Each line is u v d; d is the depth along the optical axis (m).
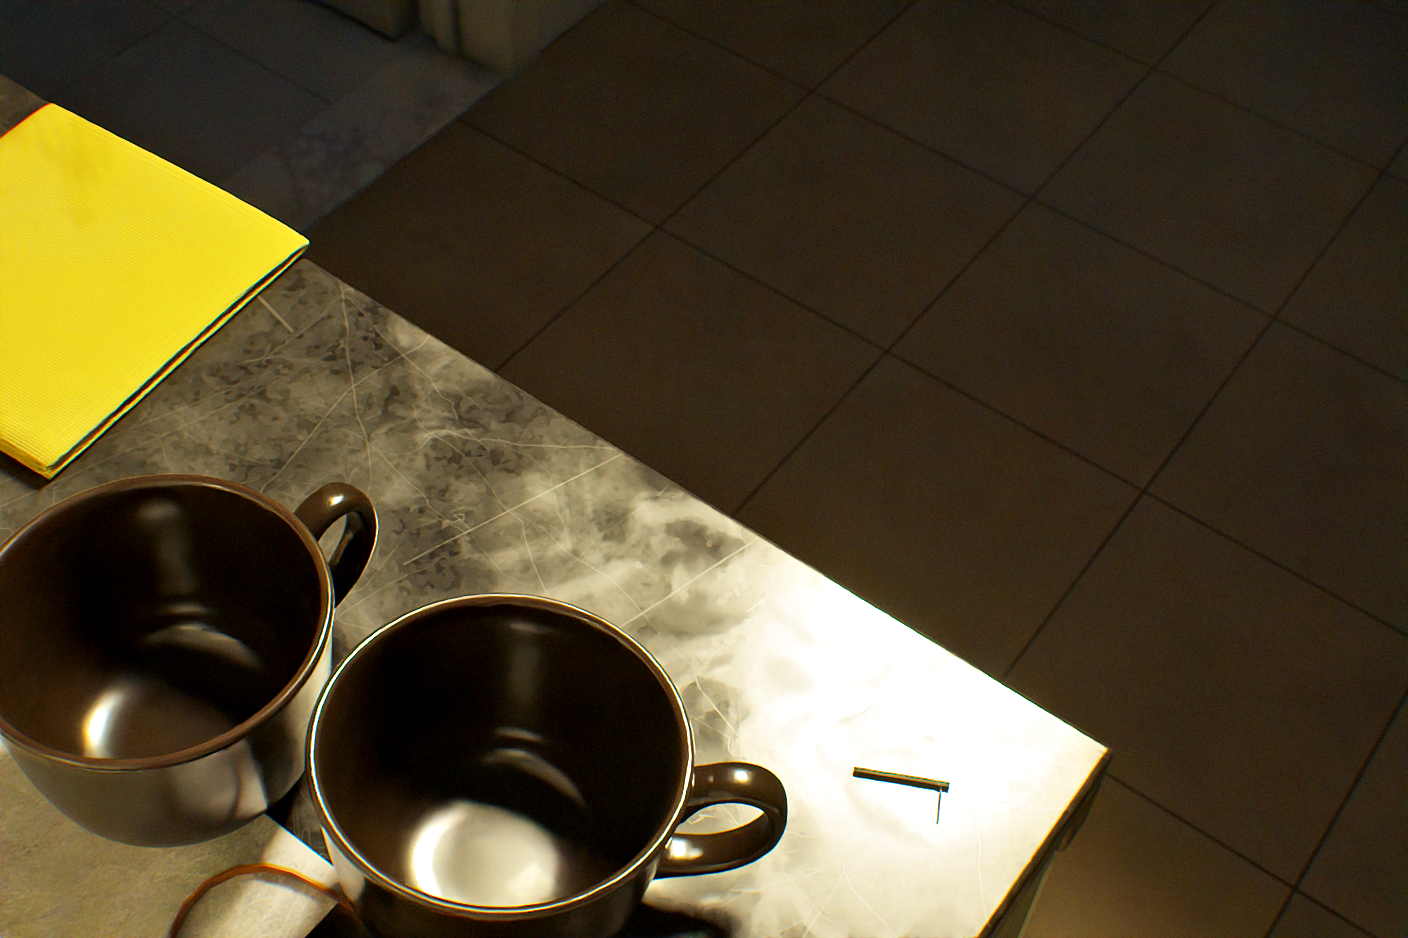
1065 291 1.885
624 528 0.643
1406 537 1.686
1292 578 1.652
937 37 2.158
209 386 0.681
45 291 0.699
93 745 0.566
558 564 0.632
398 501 0.648
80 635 0.574
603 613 0.619
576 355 1.806
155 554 0.574
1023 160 2.018
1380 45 2.175
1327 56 2.158
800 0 2.198
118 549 0.567
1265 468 1.736
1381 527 1.693
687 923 0.546
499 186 1.965
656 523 0.645
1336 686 1.577
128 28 2.127
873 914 0.550
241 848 0.556
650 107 2.058
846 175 1.992
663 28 2.154
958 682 0.605
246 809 0.534
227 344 0.695
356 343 0.697
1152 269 1.910
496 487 0.653
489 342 1.814
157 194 0.734
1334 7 2.222
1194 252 1.929
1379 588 1.647
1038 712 0.598
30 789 0.567
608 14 2.169
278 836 0.559
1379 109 2.096
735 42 2.140
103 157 0.748
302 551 0.546
